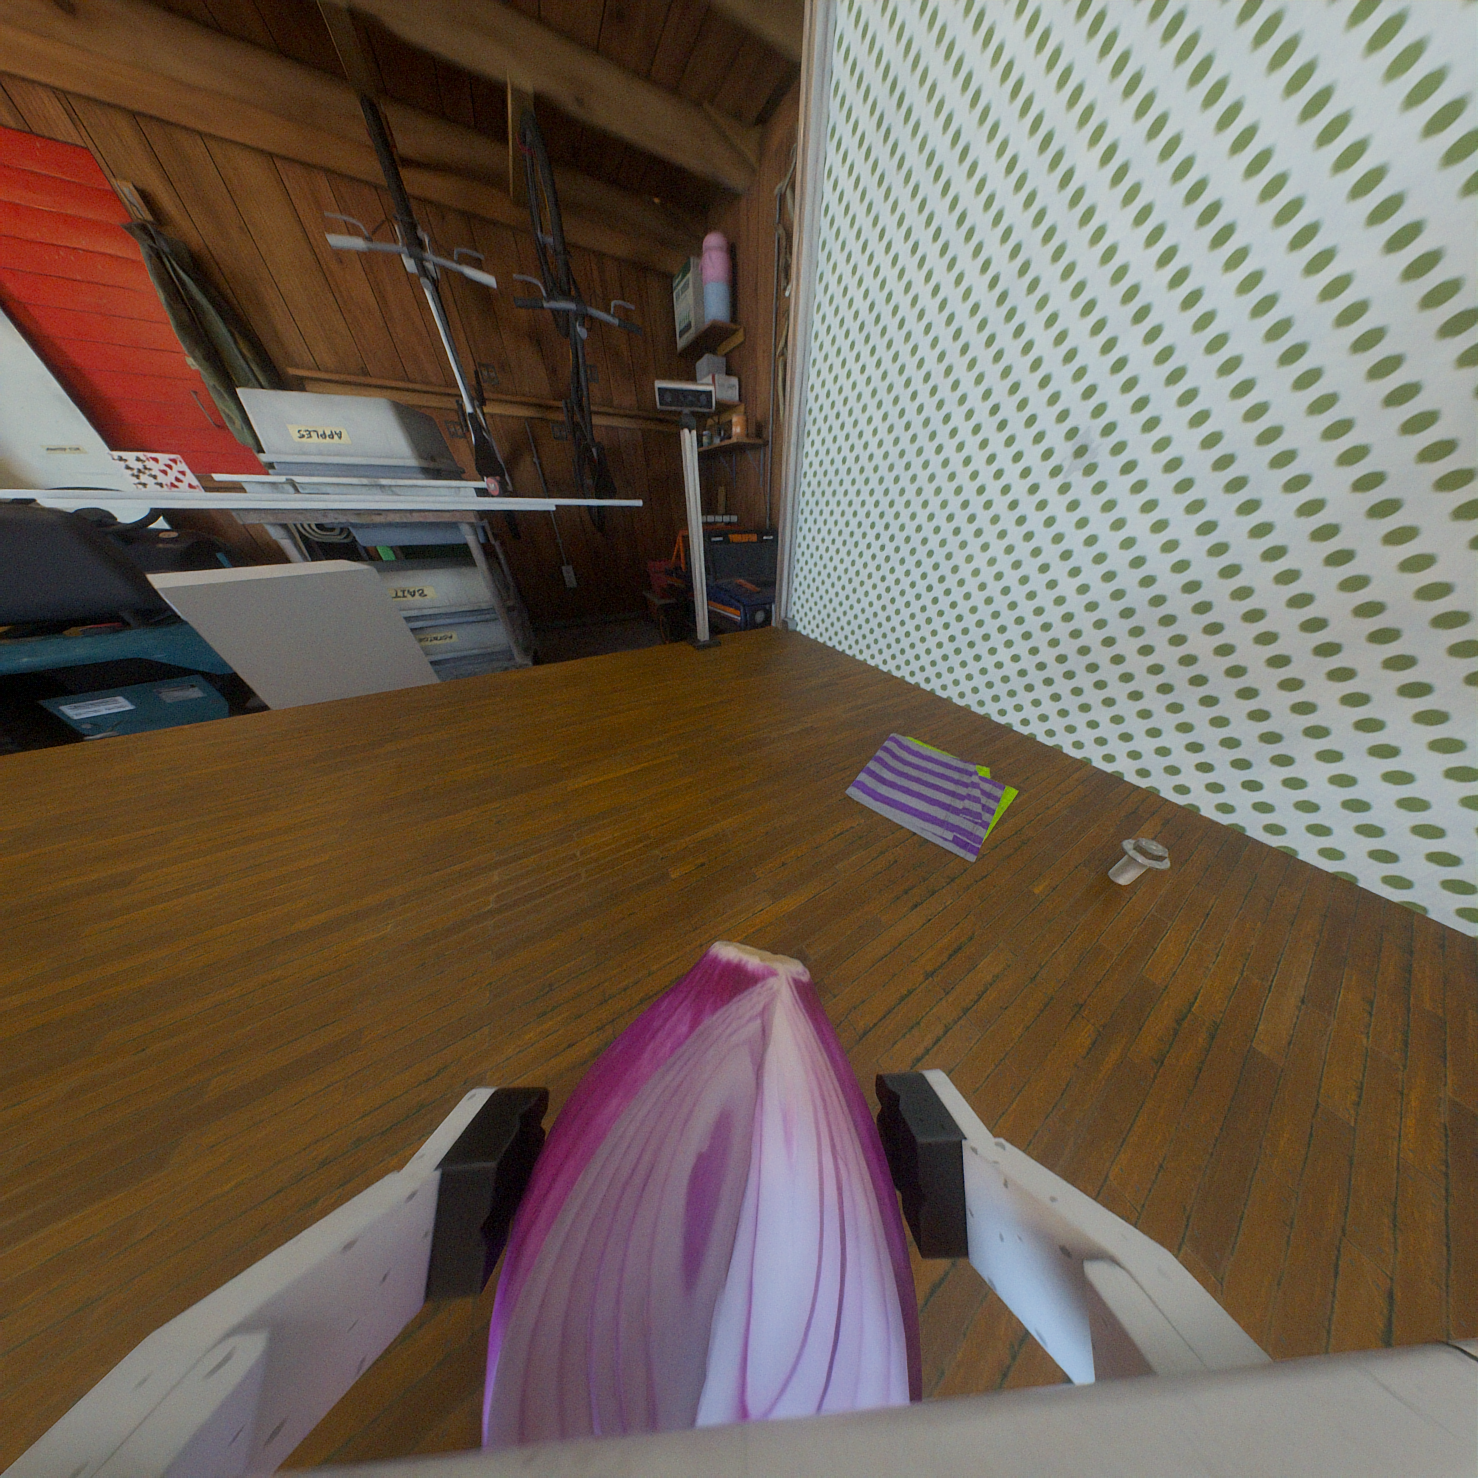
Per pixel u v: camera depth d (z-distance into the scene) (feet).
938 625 1.758
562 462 8.934
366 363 6.807
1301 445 0.841
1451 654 0.766
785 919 0.848
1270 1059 0.643
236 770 1.282
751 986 0.235
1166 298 0.941
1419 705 0.810
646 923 0.836
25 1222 0.482
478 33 4.598
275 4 4.628
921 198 1.327
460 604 4.705
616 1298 0.168
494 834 1.052
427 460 4.571
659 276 8.121
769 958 0.278
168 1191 0.505
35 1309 0.431
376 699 1.748
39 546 3.326
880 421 1.713
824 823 1.105
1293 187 0.767
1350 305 0.752
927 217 1.328
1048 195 1.063
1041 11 0.980
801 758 1.387
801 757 1.392
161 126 5.008
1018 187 1.110
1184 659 1.096
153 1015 0.676
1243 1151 0.550
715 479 10.351
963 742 1.496
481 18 4.560
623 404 8.941
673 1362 0.177
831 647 2.473
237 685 4.867
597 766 1.328
